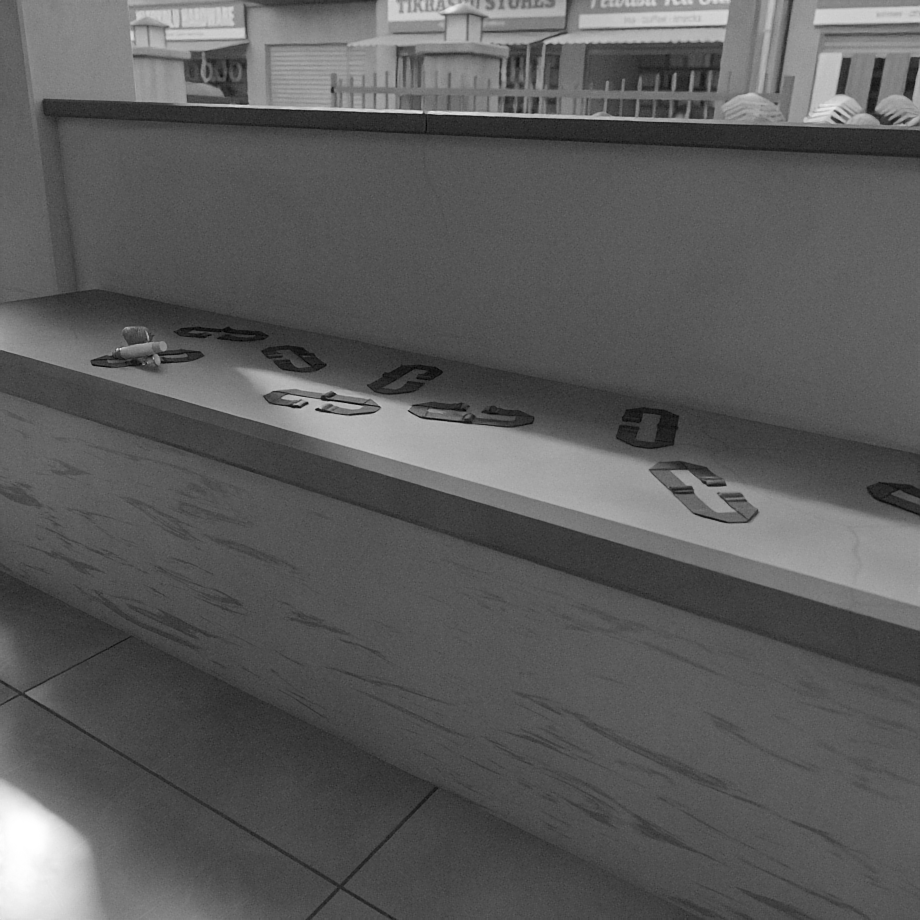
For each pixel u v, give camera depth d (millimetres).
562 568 866
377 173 1365
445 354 1391
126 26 1829
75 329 1467
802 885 869
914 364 1028
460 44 6601
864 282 1033
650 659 892
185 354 1341
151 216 1676
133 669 1334
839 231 1032
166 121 1546
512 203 1253
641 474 943
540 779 1021
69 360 1285
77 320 1529
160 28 8645
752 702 843
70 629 1430
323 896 958
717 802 897
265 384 1207
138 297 1738
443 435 1037
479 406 1149
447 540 996
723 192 1091
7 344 1358
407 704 1109
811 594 732
